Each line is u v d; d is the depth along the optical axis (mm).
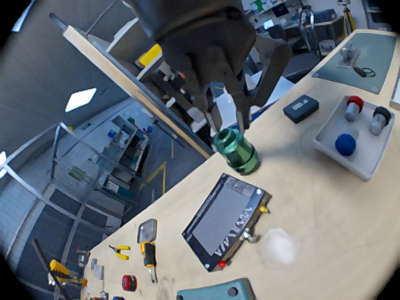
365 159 77
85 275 404
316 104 161
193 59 83
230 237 131
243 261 121
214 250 133
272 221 134
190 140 1449
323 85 179
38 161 1323
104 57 745
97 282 272
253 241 124
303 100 183
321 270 58
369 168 69
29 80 496
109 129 4309
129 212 2517
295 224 112
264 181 178
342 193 88
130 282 172
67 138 2362
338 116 130
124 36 729
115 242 375
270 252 110
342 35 701
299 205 122
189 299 99
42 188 1168
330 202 95
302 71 1091
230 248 123
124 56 1067
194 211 234
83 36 559
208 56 73
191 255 172
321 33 1053
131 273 214
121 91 5382
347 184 88
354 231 56
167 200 316
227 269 125
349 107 103
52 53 620
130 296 159
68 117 2183
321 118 156
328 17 528
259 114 454
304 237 95
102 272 293
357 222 58
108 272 274
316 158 136
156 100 1117
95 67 1922
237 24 52
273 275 88
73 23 567
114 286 208
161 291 143
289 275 77
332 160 116
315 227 93
